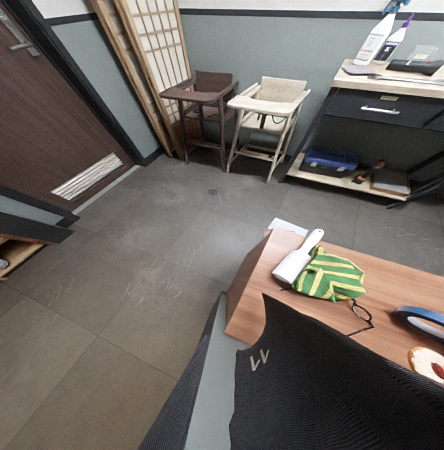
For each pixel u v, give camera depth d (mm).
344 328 326
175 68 1093
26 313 949
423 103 683
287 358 179
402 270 389
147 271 1078
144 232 1246
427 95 653
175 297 987
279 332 217
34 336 886
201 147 1872
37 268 1098
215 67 1141
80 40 855
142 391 762
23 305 973
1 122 825
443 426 54
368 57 778
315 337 131
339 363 101
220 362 218
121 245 1187
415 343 311
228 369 209
